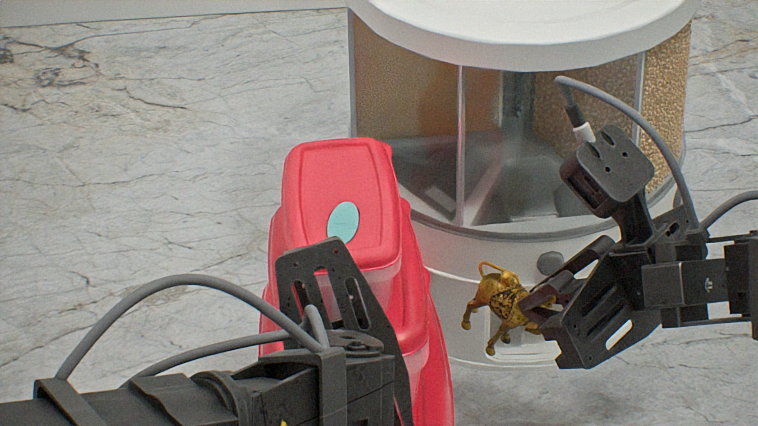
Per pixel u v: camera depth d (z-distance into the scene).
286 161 1.293
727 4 1.912
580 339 1.191
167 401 0.867
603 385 1.444
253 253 1.587
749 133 1.720
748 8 1.905
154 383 0.884
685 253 1.174
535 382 1.449
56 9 1.892
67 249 1.596
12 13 1.891
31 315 1.524
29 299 1.541
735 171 1.672
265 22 1.896
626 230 1.194
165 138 1.730
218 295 1.542
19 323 1.516
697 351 1.474
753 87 1.784
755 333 1.112
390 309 1.251
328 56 1.841
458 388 1.445
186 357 0.979
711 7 1.907
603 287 1.209
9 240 1.607
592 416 1.416
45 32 1.890
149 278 1.562
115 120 1.756
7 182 1.678
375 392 0.954
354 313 1.072
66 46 1.867
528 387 1.444
